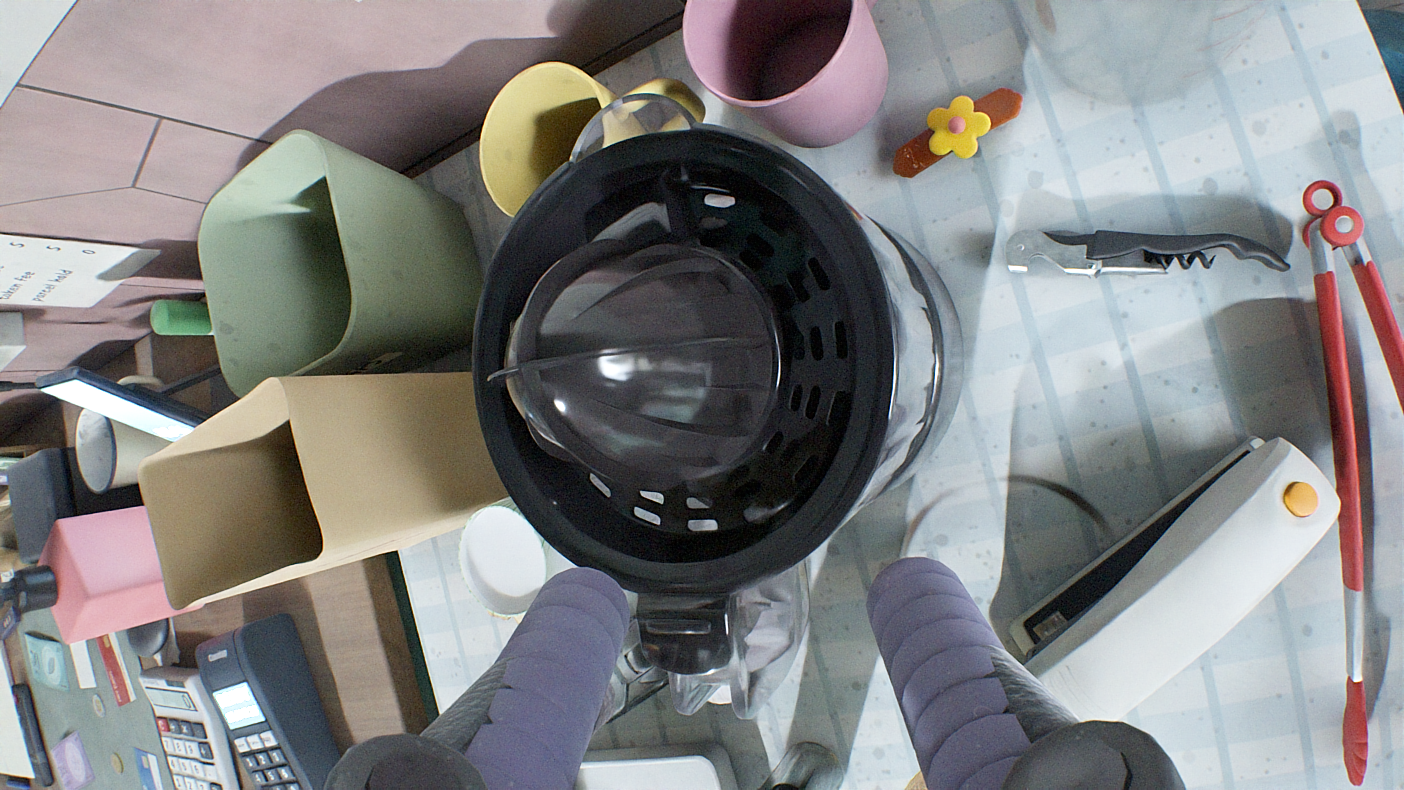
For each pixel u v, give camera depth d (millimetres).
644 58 419
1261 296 295
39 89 308
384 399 359
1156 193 312
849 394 217
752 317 211
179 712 646
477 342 255
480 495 393
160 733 705
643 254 205
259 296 447
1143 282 316
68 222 434
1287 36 283
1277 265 282
